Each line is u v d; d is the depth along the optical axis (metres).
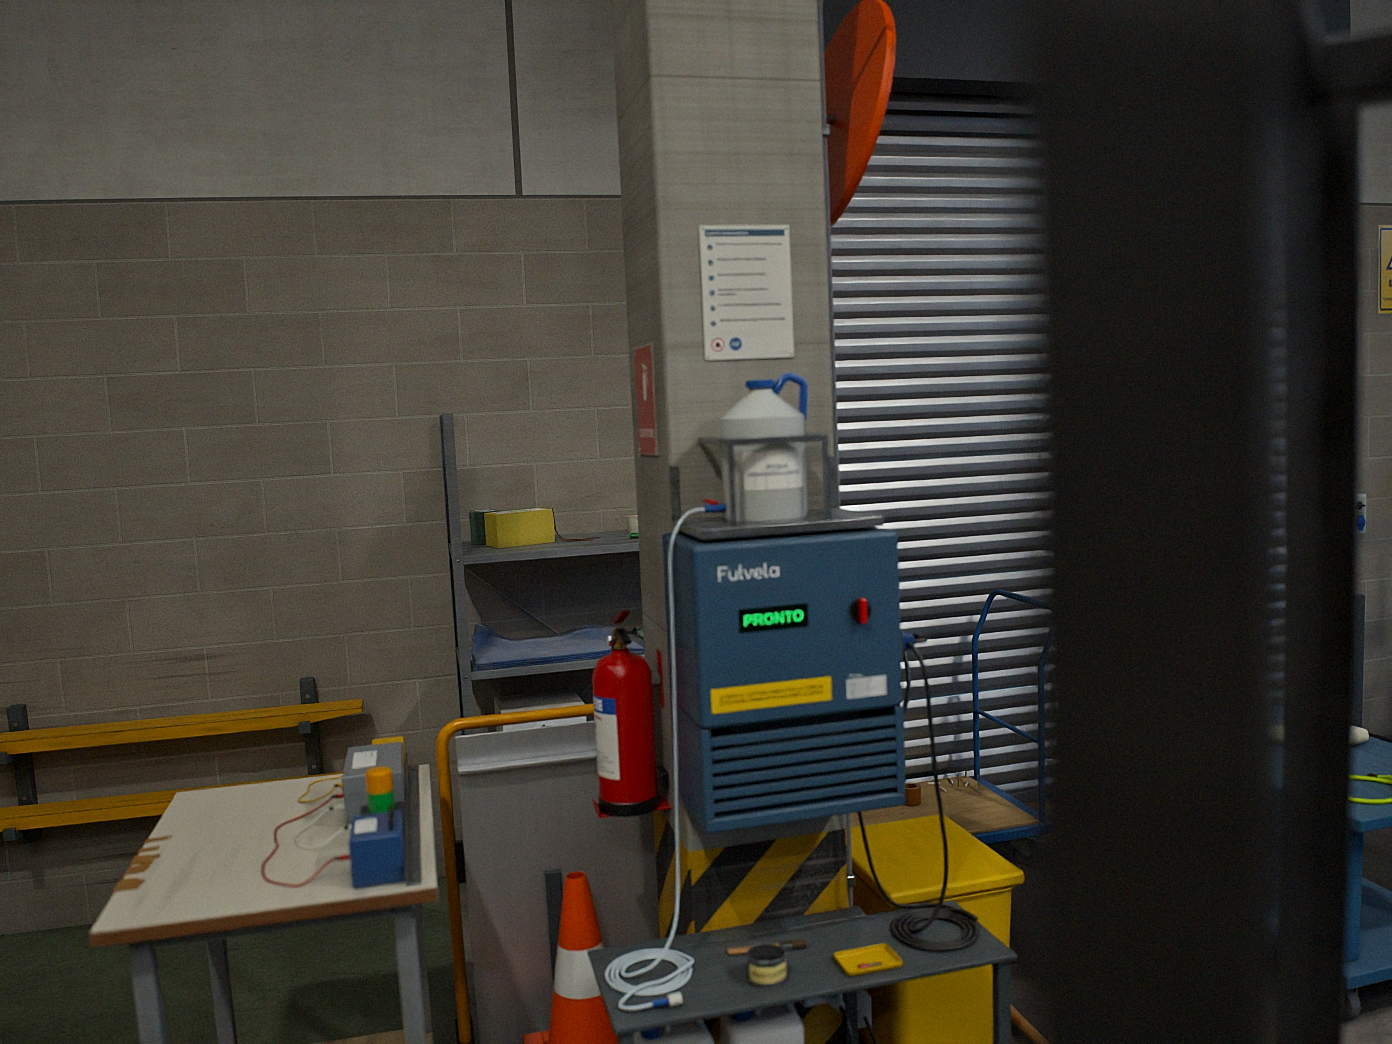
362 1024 3.230
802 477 2.330
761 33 2.424
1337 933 1.094
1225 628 0.261
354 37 3.929
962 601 4.643
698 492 2.480
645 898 3.044
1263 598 0.256
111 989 3.481
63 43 3.697
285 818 2.515
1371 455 5.209
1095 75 0.263
